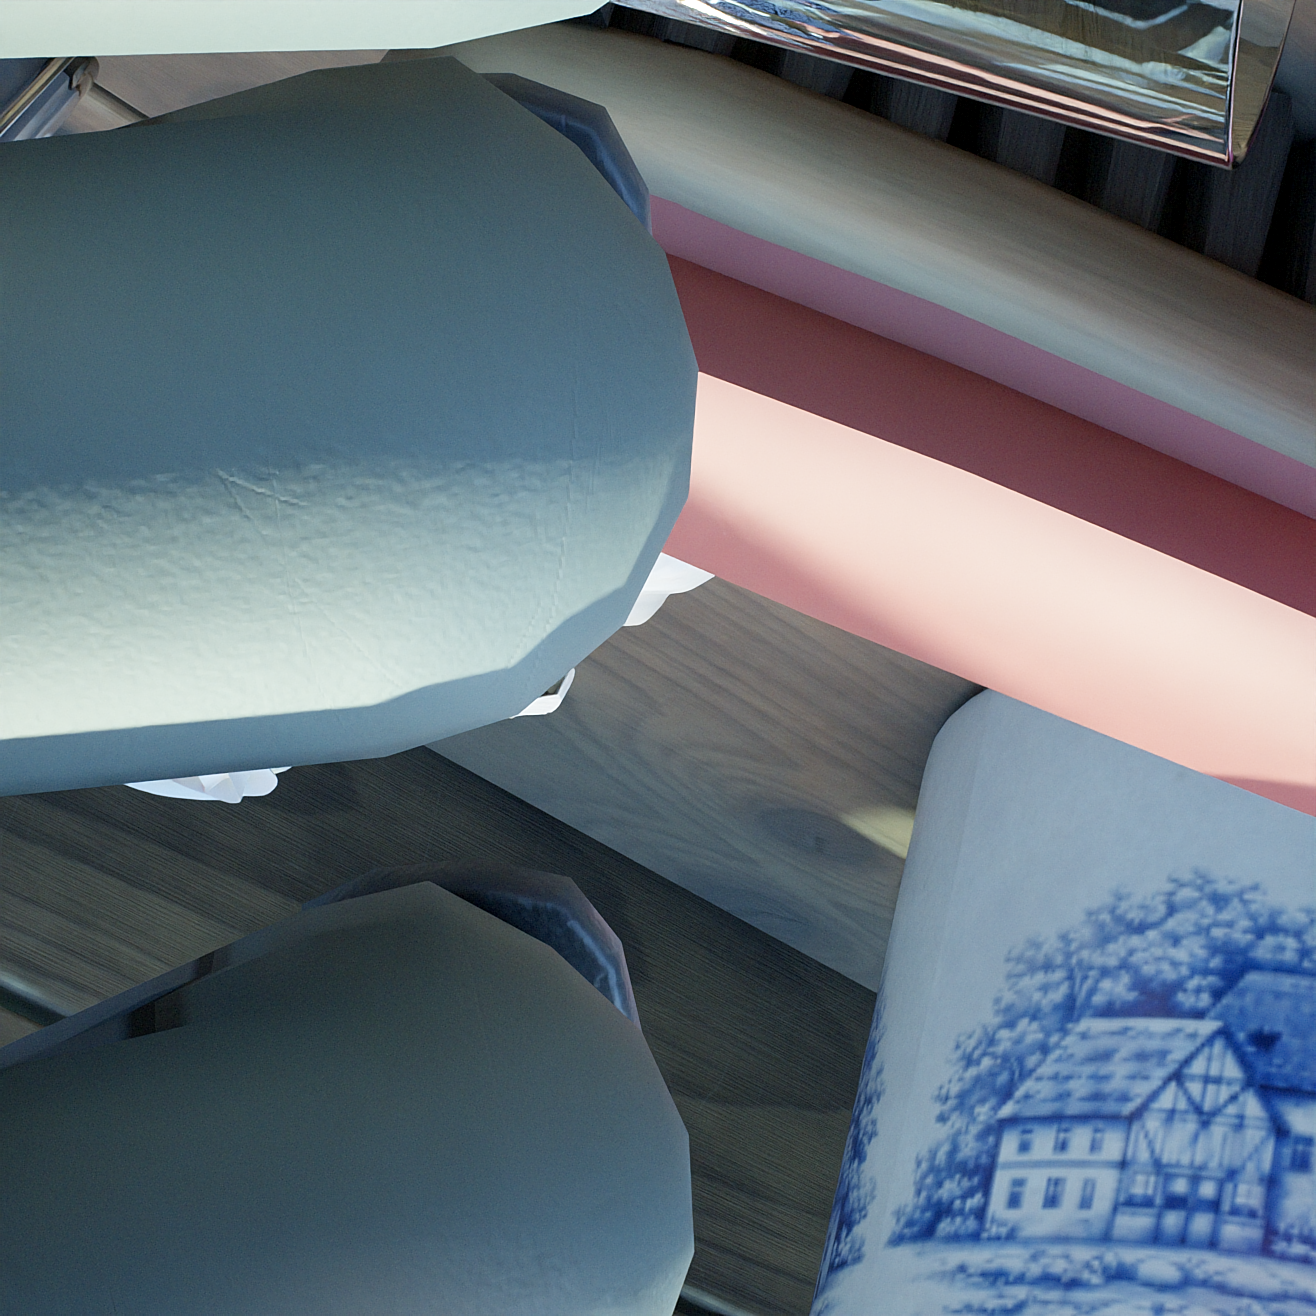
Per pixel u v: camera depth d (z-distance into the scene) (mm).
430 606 116
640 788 651
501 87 129
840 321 375
